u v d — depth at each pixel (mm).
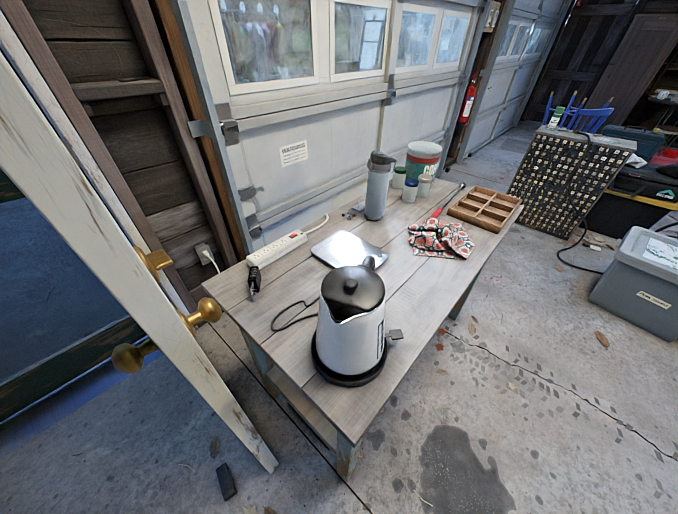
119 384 1309
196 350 442
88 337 1282
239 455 1101
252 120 1185
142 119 1008
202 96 967
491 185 3158
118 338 1387
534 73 4634
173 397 1268
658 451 1143
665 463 1111
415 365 1417
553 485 1049
